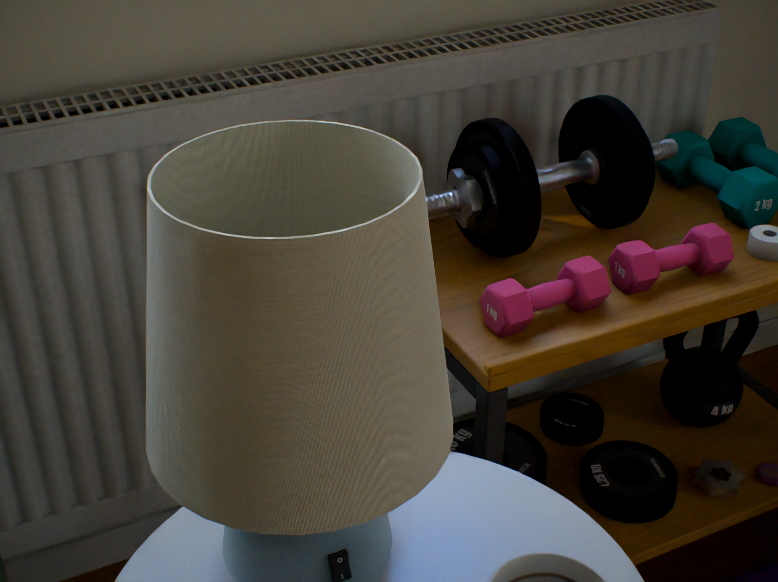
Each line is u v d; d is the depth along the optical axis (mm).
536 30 1326
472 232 1234
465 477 917
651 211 1340
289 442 643
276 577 763
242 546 771
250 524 672
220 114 1152
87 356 1223
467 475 920
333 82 1194
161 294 642
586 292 1115
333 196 765
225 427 646
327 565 759
